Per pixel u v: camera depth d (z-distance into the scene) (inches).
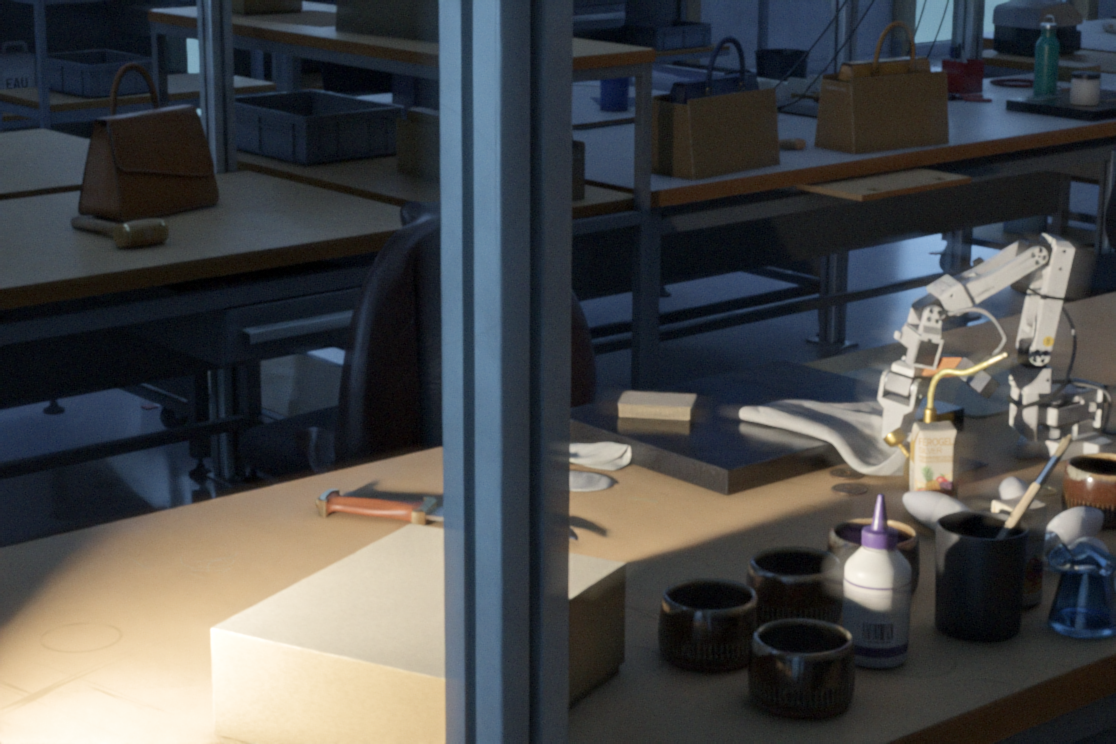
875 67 222.13
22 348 196.63
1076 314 130.71
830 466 101.19
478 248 54.04
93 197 184.72
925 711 74.79
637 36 462.26
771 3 507.65
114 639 80.59
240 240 177.89
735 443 100.70
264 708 70.56
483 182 53.48
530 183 54.50
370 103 221.29
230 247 175.22
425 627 71.02
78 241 177.08
